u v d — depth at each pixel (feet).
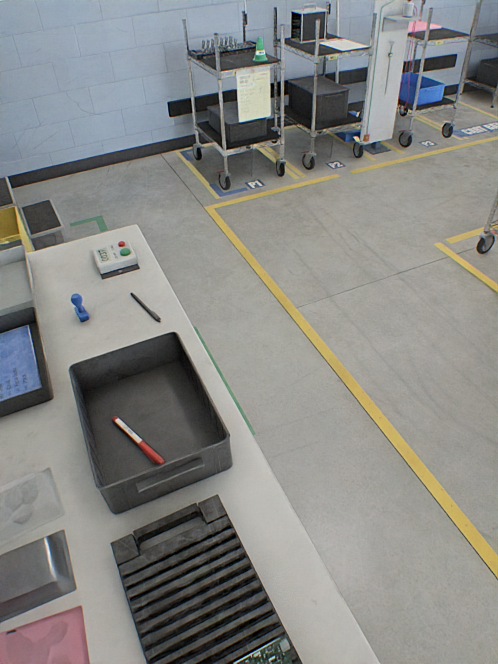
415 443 5.854
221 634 1.908
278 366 6.900
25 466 2.635
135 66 11.074
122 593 2.126
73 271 3.994
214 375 3.072
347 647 1.927
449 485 5.419
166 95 11.805
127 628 2.017
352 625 1.988
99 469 2.448
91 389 2.976
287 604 2.064
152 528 2.236
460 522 5.090
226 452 2.431
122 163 12.365
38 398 2.916
